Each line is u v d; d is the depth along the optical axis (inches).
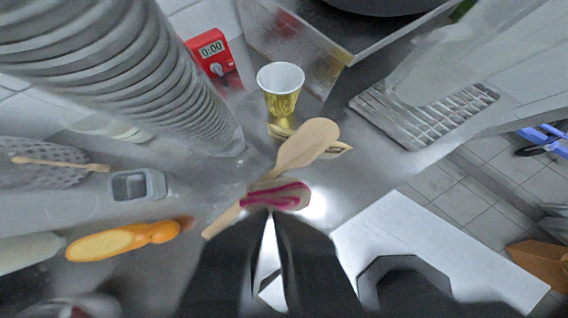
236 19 13.39
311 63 10.74
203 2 11.21
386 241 14.09
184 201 11.94
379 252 13.94
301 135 9.76
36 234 10.96
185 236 11.50
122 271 11.17
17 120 11.21
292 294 2.25
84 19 2.16
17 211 12.06
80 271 11.22
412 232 14.18
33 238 10.56
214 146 7.79
